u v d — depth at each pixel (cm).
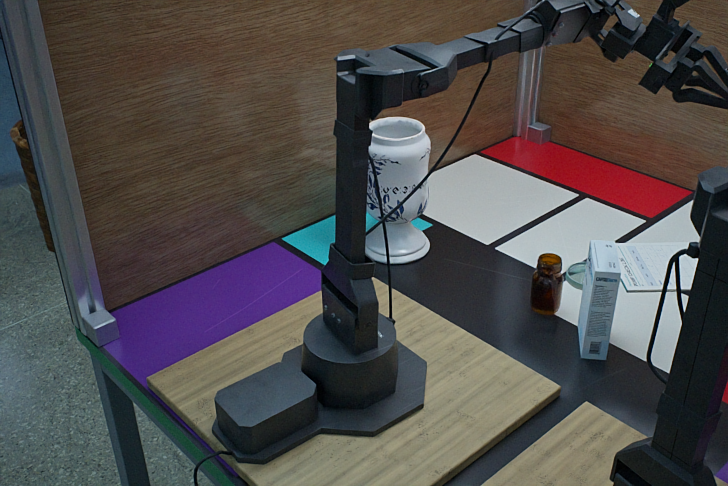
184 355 117.8
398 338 117.8
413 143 129.1
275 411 96.9
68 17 106.3
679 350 66.6
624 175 167.3
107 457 200.9
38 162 109.4
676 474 69.9
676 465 70.3
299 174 145.2
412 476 94.7
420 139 130.1
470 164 173.2
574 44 169.7
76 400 219.4
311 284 133.6
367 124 89.6
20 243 293.8
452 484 95.8
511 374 110.4
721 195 60.5
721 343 63.0
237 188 136.7
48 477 195.5
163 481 193.8
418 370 110.0
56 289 267.1
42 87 104.3
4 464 199.4
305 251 142.8
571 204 156.6
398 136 138.4
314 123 143.1
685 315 65.1
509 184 164.5
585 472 94.8
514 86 179.8
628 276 133.1
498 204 157.1
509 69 176.1
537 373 110.5
